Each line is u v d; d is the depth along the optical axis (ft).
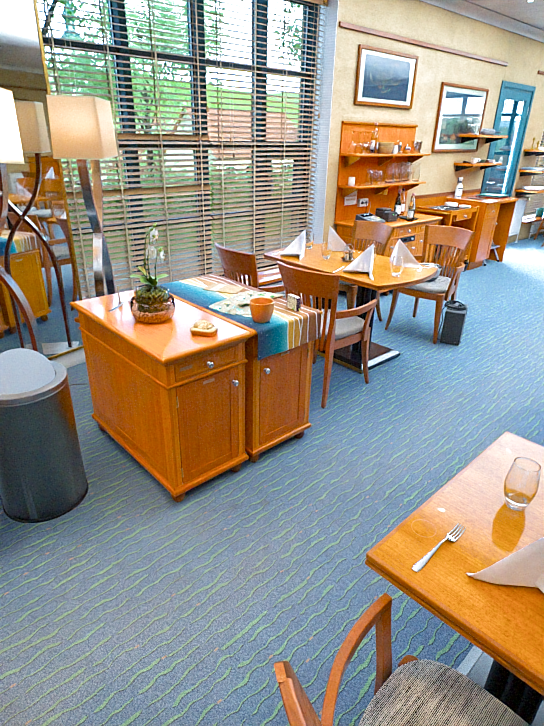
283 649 5.536
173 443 7.115
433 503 4.213
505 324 15.430
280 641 5.622
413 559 3.649
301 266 11.891
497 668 4.418
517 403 10.820
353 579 6.430
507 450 4.955
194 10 11.684
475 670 5.185
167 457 7.331
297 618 5.894
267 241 15.898
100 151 8.617
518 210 26.452
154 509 7.541
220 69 12.641
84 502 7.649
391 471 8.524
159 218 12.915
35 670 5.261
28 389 6.875
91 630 5.696
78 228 12.006
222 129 13.267
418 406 10.605
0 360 6.838
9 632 5.651
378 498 7.880
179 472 7.393
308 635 5.697
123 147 12.188
